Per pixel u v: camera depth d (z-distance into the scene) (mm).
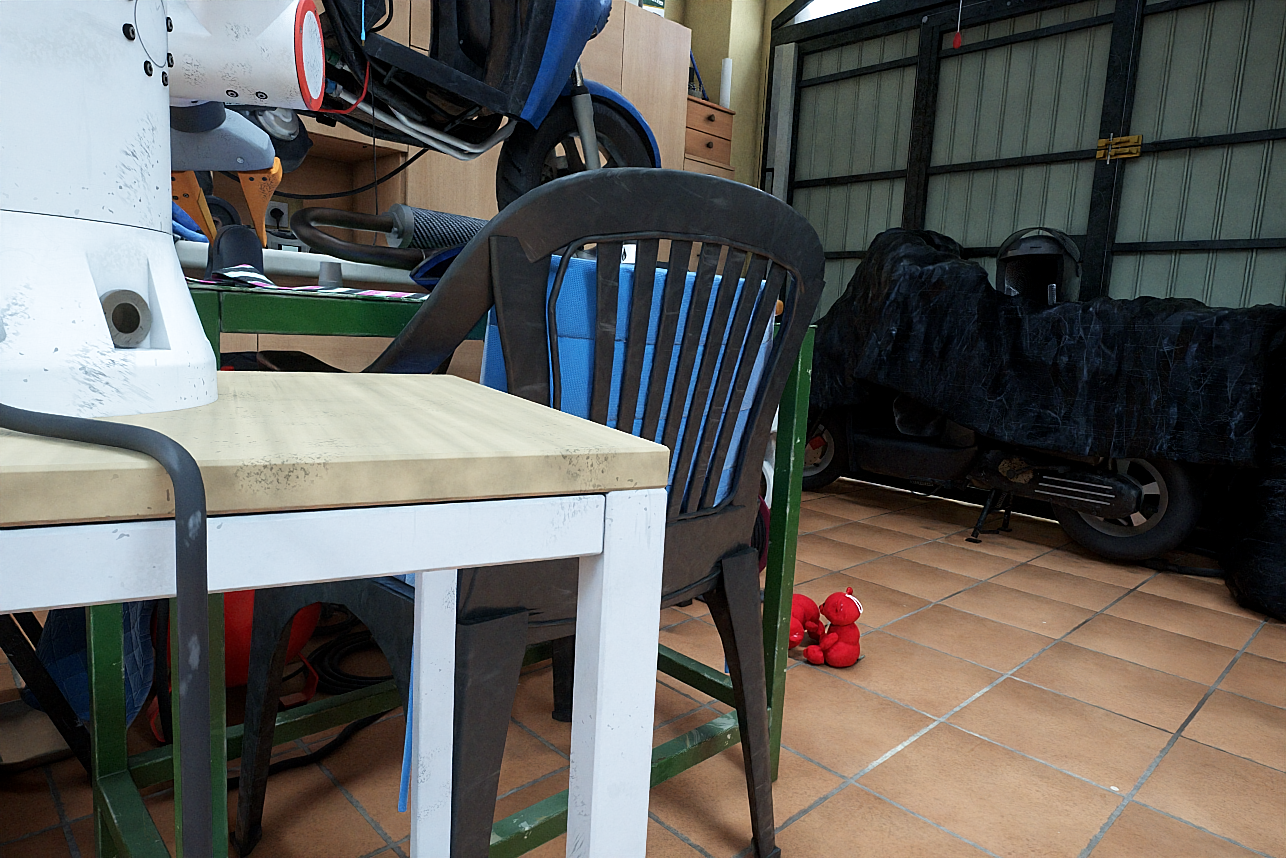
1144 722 1470
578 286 669
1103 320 2361
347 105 1500
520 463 265
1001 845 1085
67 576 210
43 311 275
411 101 1450
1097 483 2418
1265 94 2585
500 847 842
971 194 3296
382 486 244
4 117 269
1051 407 2448
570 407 699
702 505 865
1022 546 2692
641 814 309
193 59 560
